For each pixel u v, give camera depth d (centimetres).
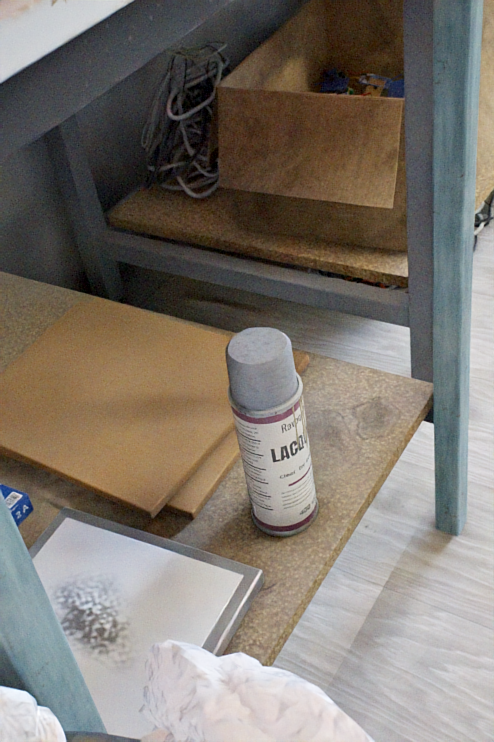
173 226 142.8
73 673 46.6
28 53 32.7
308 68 148.7
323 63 153.4
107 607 81.1
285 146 123.4
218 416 97.3
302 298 130.7
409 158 106.8
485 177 140.3
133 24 38.5
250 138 125.5
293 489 83.0
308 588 81.8
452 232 83.3
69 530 88.9
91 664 77.2
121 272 165.7
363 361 137.1
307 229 133.6
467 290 88.3
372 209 126.2
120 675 75.9
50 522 92.4
